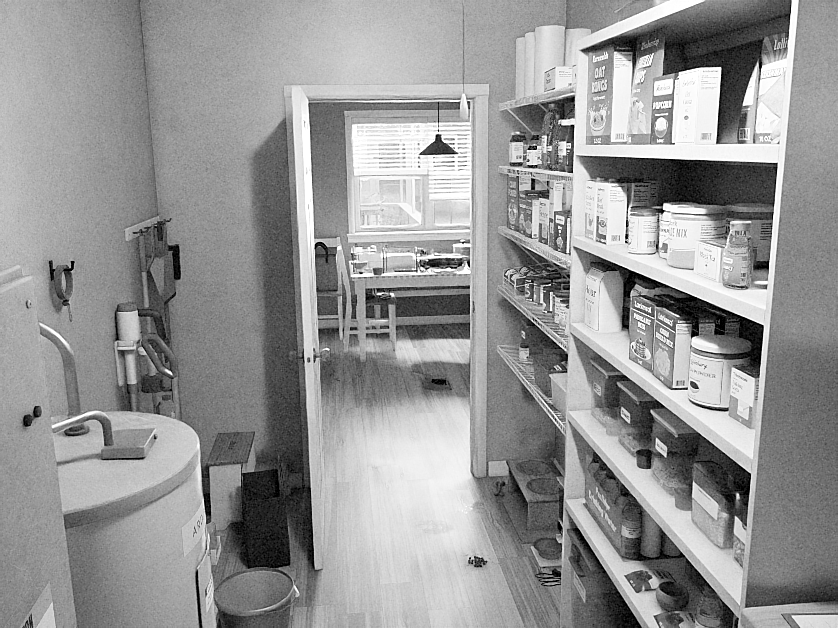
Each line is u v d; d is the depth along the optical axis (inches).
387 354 266.42
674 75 73.35
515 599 122.40
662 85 75.91
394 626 116.00
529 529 143.86
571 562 105.61
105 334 112.66
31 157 87.54
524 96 134.88
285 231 151.96
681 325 74.04
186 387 156.60
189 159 147.06
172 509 54.96
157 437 59.66
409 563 133.37
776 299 55.53
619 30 82.61
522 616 117.98
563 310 115.84
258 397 158.69
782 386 57.09
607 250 88.81
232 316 154.48
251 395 158.43
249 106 146.16
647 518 92.88
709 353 69.03
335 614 119.19
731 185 89.53
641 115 82.03
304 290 120.35
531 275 140.84
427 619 117.59
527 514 150.07
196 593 58.65
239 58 144.12
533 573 129.71
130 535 52.02
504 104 151.22
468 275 252.96
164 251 140.43
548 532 143.03
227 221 150.34
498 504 154.65
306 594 124.61
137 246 132.63
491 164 153.49
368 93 147.33
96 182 111.12
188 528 57.04
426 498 157.74
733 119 88.53
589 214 98.25
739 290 63.51
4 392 26.92
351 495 159.59
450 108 293.08
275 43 144.23
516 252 157.95
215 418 158.67
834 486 59.43
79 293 102.03
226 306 153.91
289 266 153.54
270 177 149.41
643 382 79.68
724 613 81.54
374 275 250.70
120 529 51.41
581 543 105.39
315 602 122.40
